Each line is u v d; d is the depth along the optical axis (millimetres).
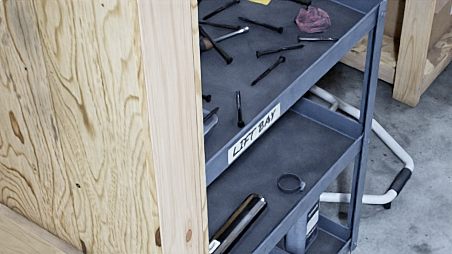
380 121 2972
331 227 2400
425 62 2934
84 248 1334
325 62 1726
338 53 1764
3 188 1376
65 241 1358
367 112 2034
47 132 1197
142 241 1219
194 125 1163
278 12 1892
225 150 1510
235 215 1902
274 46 1803
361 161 2139
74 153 1188
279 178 2022
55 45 1065
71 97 1111
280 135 2144
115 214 1219
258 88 1701
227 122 1625
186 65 1086
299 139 2137
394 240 2585
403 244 2575
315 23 1824
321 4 1922
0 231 1427
